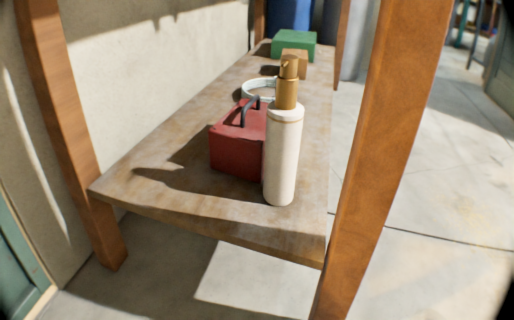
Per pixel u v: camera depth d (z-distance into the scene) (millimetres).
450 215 707
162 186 450
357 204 273
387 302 510
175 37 807
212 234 382
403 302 508
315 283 550
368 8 1423
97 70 535
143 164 501
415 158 947
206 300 516
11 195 383
